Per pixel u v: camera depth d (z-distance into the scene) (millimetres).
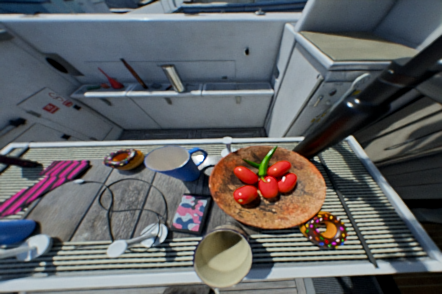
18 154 329
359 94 144
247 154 288
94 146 357
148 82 1027
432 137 457
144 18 679
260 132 1359
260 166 250
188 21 690
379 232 238
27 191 276
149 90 955
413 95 522
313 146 233
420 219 338
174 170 189
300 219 206
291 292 674
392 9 526
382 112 140
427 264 207
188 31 730
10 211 252
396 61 110
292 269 203
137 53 828
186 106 1068
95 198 269
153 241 214
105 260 213
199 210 242
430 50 91
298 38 577
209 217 249
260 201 256
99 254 218
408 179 540
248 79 1030
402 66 105
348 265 207
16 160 283
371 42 492
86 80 994
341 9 527
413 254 219
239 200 203
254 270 202
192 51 827
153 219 246
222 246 184
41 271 205
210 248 158
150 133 1343
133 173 303
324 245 195
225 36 757
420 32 451
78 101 987
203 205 248
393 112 612
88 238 228
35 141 767
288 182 244
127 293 670
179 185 286
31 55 768
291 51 669
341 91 488
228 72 968
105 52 816
